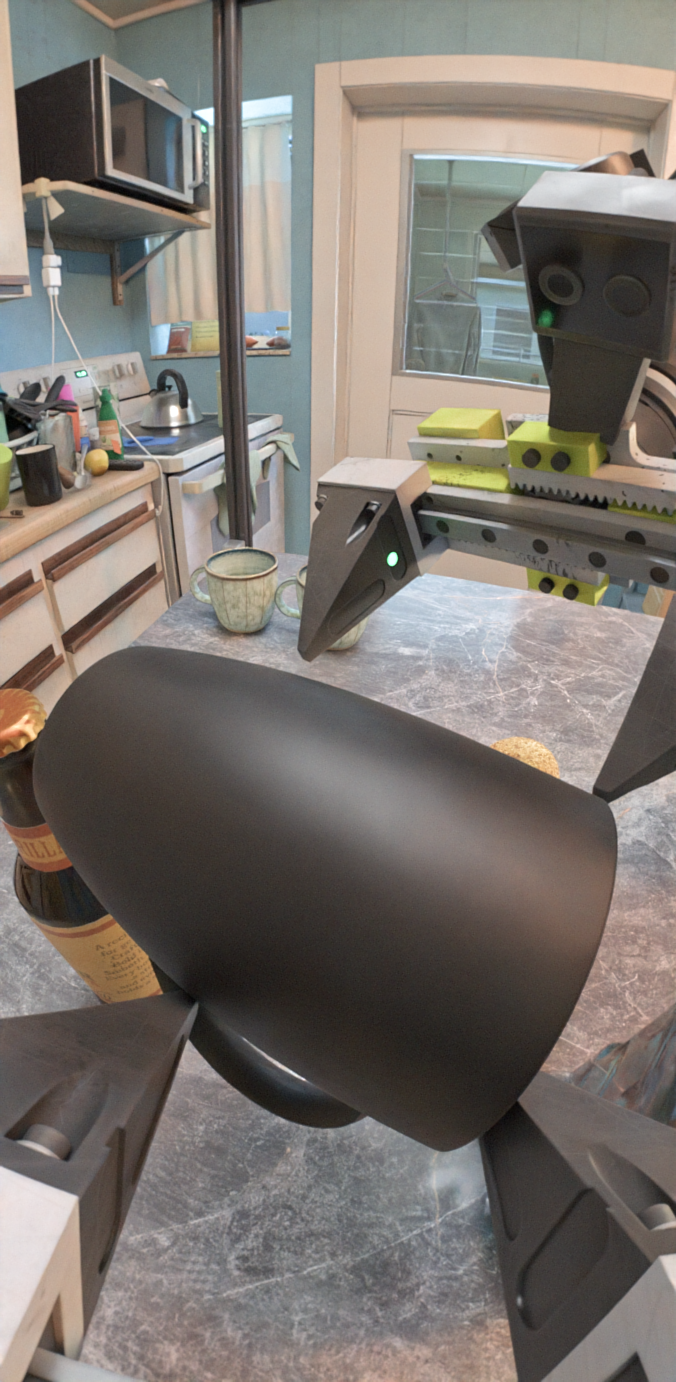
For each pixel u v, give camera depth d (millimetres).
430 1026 66
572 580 175
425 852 76
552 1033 62
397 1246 181
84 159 903
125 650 121
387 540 184
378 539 180
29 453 861
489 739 495
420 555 199
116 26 1073
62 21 926
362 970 71
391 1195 202
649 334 107
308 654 175
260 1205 197
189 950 82
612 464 141
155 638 636
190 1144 221
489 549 195
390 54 1024
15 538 815
